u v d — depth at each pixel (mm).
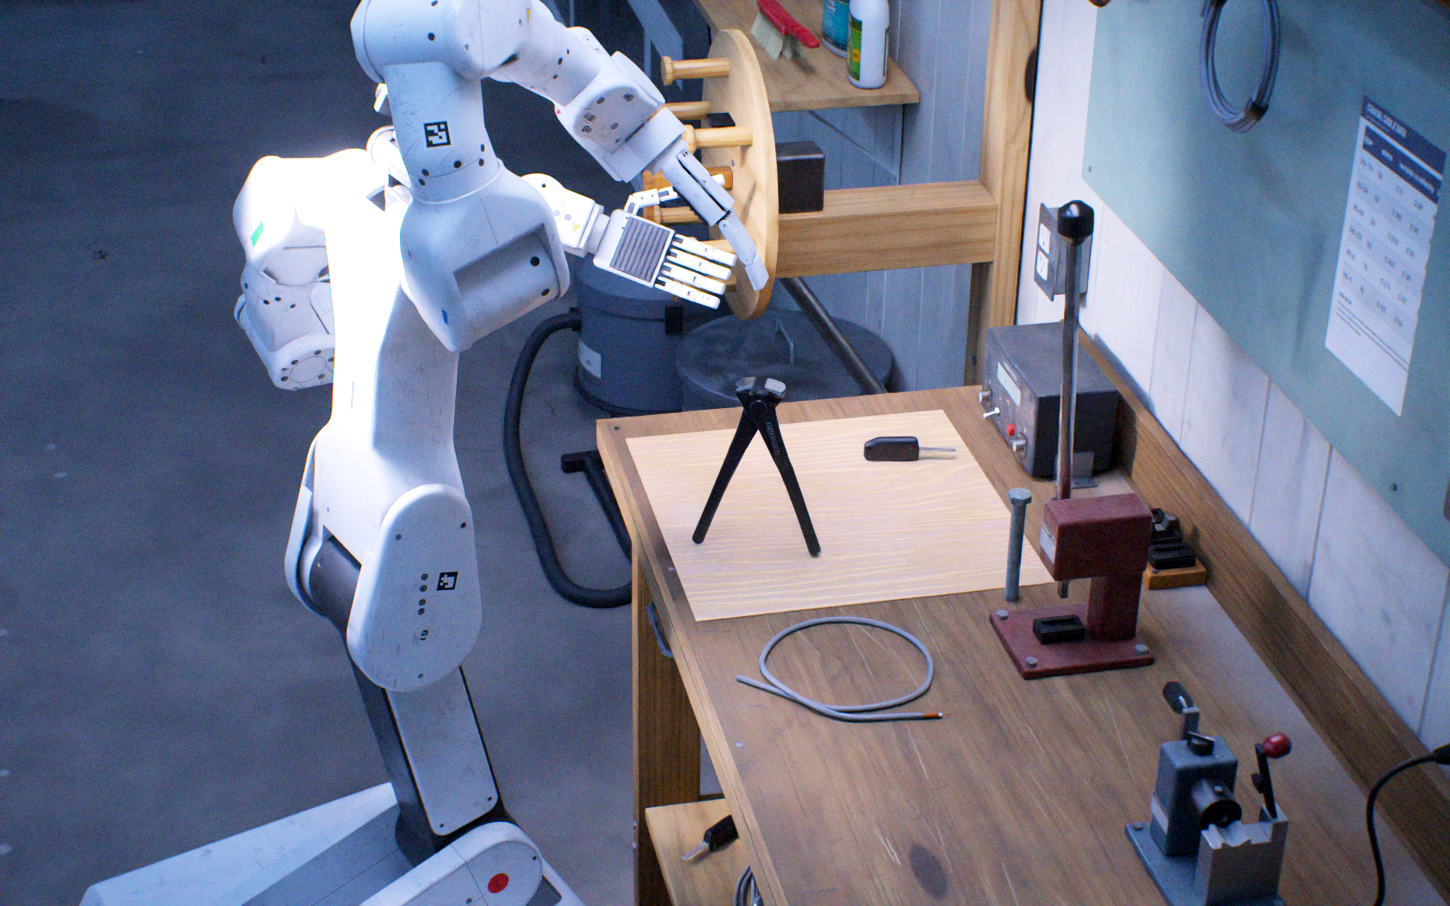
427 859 2894
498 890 2893
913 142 3754
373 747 3871
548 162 6189
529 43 2299
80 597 4263
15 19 7159
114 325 5271
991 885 2195
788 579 2667
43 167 6099
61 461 4711
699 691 2469
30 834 3653
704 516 2711
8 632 4157
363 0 2213
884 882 2196
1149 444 2821
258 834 3066
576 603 4273
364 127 6395
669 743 3199
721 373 3881
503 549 4437
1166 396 2817
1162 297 2801
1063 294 3041
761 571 2682
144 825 3678
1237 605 2609
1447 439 2120
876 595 2640
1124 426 2897
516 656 4116
